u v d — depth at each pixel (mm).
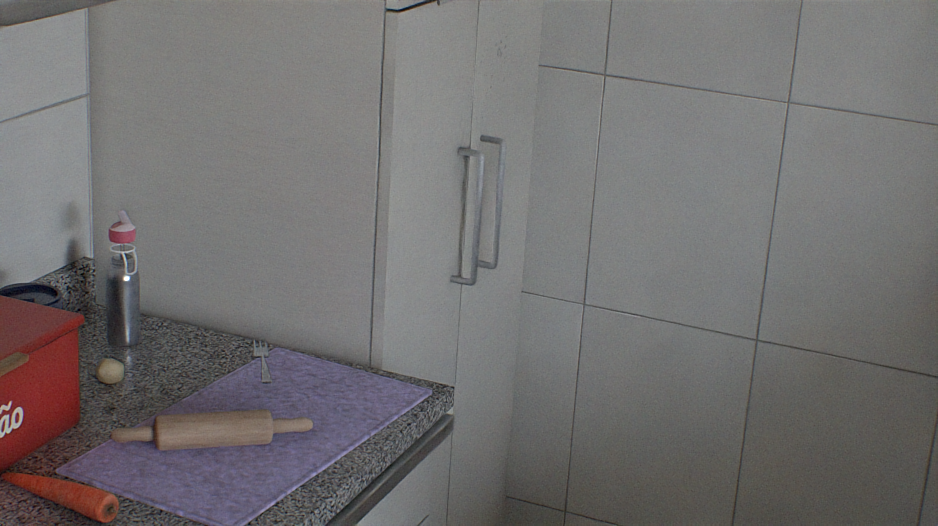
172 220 2211
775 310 2530
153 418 1925
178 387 2025
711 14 2430
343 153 2069
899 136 2371
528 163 2559
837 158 2418
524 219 2593
